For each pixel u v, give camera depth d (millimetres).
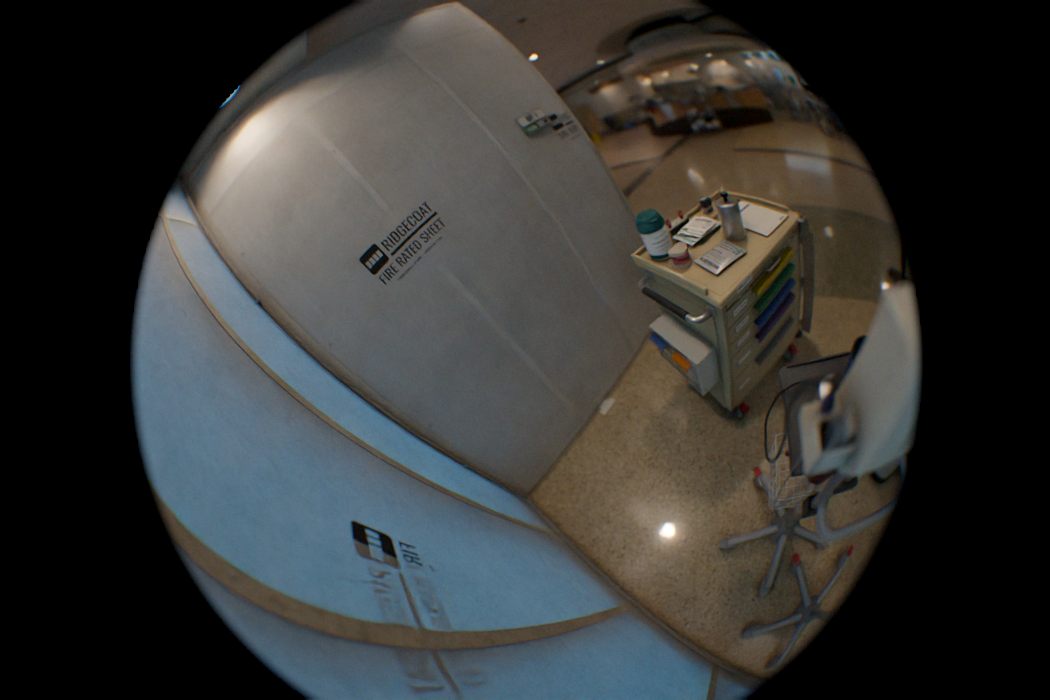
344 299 926
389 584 324
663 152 4463
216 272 448
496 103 956
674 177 3362
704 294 751
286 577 171
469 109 910
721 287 721
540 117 1084
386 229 936
